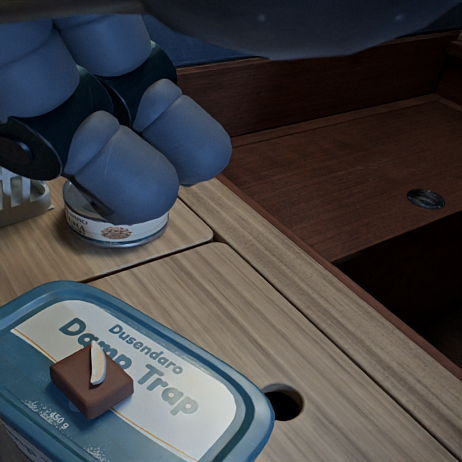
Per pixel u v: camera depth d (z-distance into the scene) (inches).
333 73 35.94
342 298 16.35
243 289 16.24
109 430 8.76
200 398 9.41
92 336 10.27
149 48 3.38
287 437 12.46
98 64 3.18
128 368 9.76
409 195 31.09
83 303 10.92
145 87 3.43
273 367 14.02
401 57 38.81
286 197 29.72
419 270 34.44
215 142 3.59
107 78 3.25
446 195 31.57
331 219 28.46
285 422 12.76
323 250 26.30
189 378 9.72
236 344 14.51
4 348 9.85
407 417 13.21
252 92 33.03
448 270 37.80
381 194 30.94
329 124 37.65
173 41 28.28
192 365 9.96
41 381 9.37
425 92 43.64
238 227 18.67
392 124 38.65
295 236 19.42
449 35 40.22
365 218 28.85
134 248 17.24
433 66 41.78
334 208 29.32
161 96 3.45
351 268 28.32
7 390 9.18
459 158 35.47
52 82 2.60
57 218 18.08
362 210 29.44
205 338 14.57
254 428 8.99
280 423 12.73
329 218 28.52
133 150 2.99
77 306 10.84
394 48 37.69
